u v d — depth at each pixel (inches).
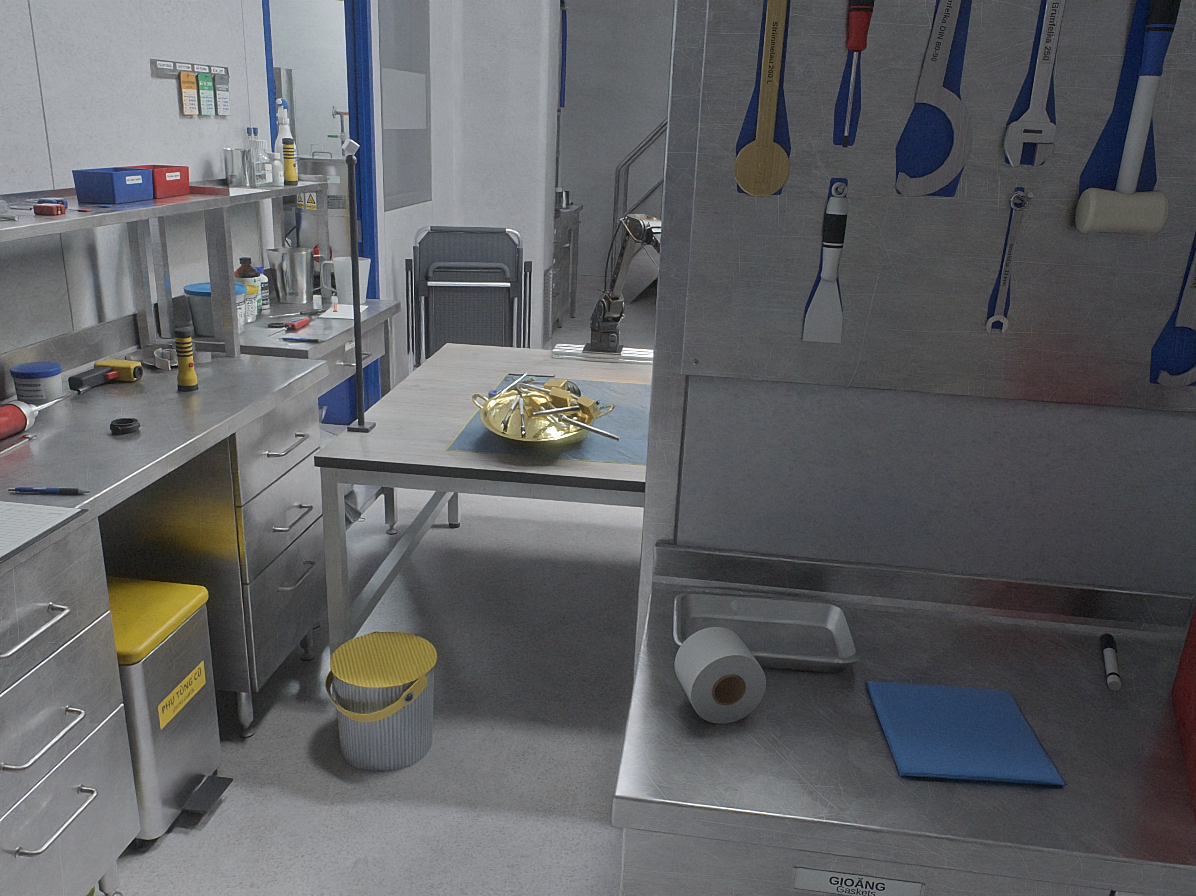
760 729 43.35
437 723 101.83
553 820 88.57
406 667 93.55
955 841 37.23
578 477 91.96
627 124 349.11
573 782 93.74
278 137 127.58
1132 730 44.52
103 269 101.35
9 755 60.86
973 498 53.05
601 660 115.04
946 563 54.45
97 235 99.92
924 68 45.78
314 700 104.81
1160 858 36.63
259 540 92.85
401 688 91.35
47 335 93.73
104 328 97.59
